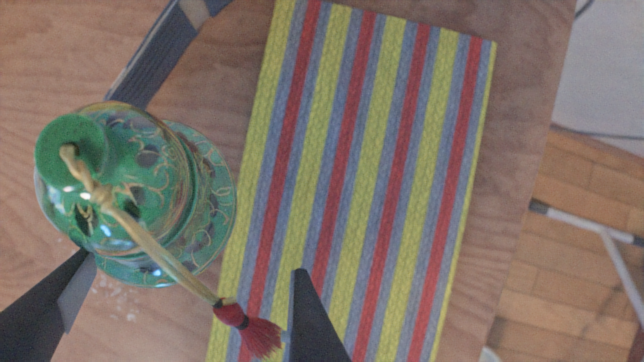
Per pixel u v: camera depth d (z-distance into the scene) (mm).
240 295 379
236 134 381
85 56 373
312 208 381
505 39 391
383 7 385
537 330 1225
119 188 110
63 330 130
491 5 390
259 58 381
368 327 385
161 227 125
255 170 378
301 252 381
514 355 1223
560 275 1225
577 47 707
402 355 387
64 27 371
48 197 110
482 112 387
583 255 1228
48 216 114
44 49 370
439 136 385
